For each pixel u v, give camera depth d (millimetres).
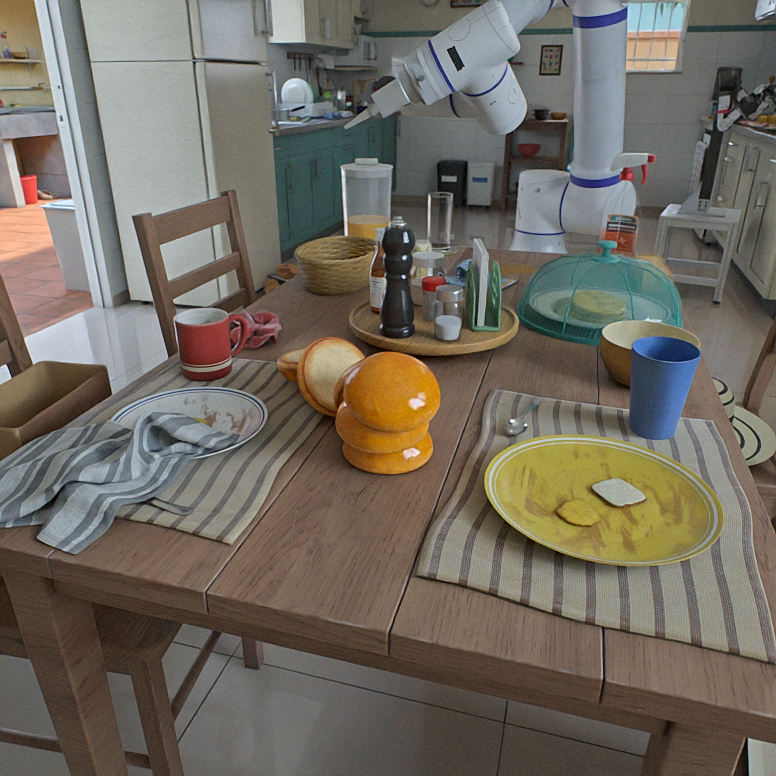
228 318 977
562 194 1924
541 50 6119
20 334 1194
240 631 675
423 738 1273
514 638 531
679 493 699
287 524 669
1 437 908
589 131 1744
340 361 882
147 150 3334
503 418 873
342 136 5289
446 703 1345
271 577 597
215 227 3404
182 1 2983
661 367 767
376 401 696
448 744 1261
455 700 1352
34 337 3284
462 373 1017
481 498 705
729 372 2884
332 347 880
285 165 4334
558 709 596
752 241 3853
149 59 3137
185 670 1421
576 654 516
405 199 7054
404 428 703
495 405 909
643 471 741
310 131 4662
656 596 572
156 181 3391
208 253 3478
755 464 1337
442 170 6543
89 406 1052
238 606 575
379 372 712
